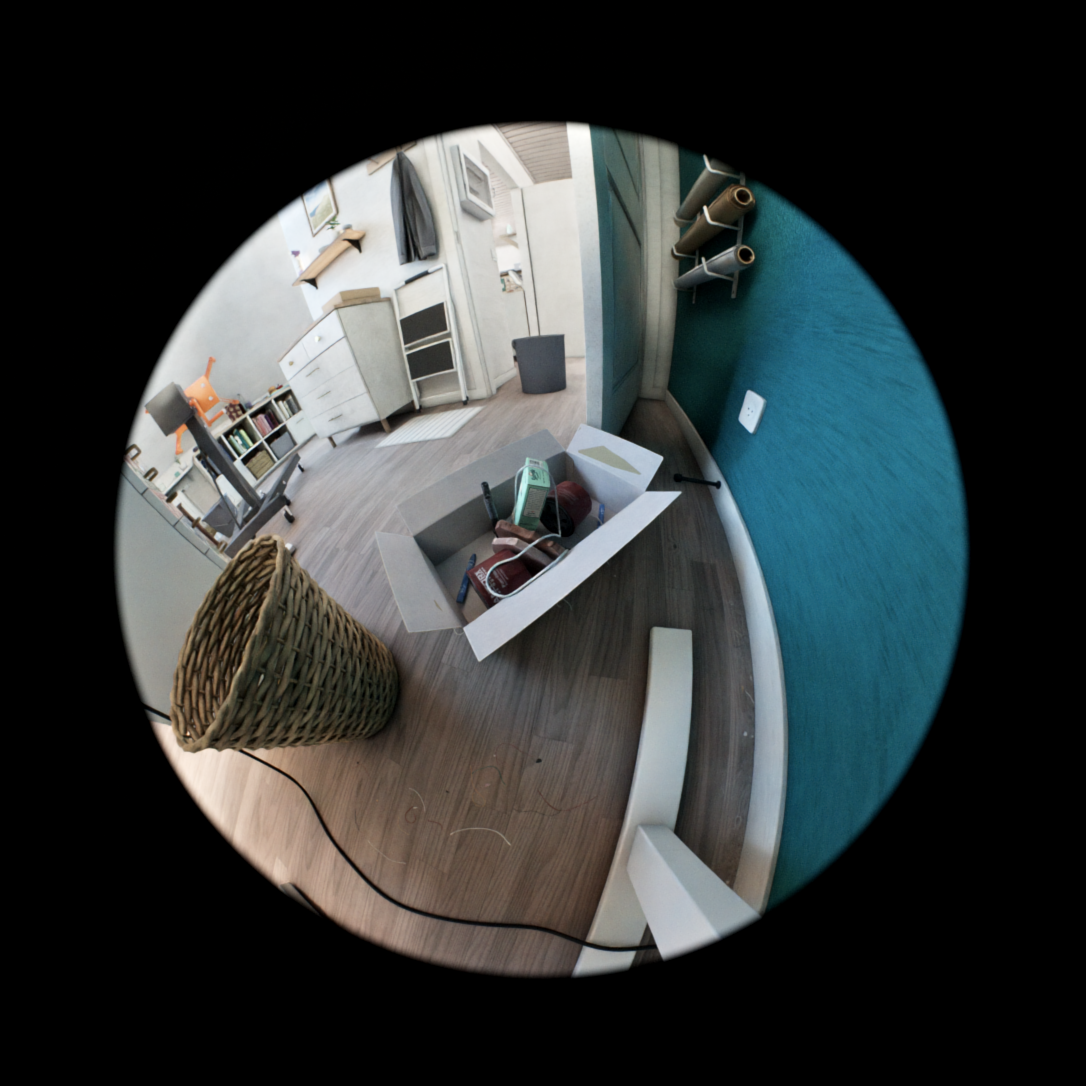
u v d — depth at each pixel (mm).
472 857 168
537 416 1011
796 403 219
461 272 715
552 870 154
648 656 353
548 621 414
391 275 690
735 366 382
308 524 739
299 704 144
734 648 329
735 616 364
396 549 366
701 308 470
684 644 327
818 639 179
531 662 371
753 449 371
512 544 366
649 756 235
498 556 376
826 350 124
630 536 326
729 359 401
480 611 436
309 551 624
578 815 211
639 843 144
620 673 343
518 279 1875
